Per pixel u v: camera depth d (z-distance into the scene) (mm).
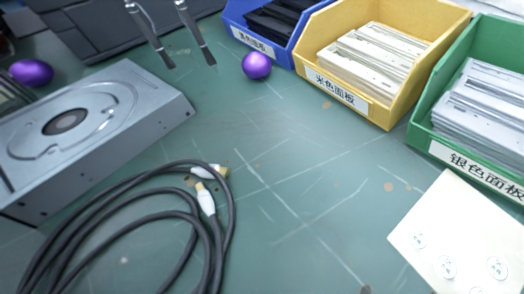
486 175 254
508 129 292
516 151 259
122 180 275
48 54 461
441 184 273
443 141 268
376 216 250
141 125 297
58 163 256
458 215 249
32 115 304
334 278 215
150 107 307
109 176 286
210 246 224
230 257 227
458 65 396
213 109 357
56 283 213
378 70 381
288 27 466
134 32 456
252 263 223
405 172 284
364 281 213
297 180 279
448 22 418
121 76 350
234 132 327
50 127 289
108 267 223
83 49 411
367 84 353
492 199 260
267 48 416
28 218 240
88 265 224
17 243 238
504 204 257
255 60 376
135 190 273
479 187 270
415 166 289
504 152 269
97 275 219
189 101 369
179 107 329
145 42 485
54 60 448
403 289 209
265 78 404
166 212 249
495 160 283
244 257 227
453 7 398
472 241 233
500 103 307
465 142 300
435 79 298
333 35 436
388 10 487
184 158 301
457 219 247
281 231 242
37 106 313
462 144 299
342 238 237
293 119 342
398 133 322
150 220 248
